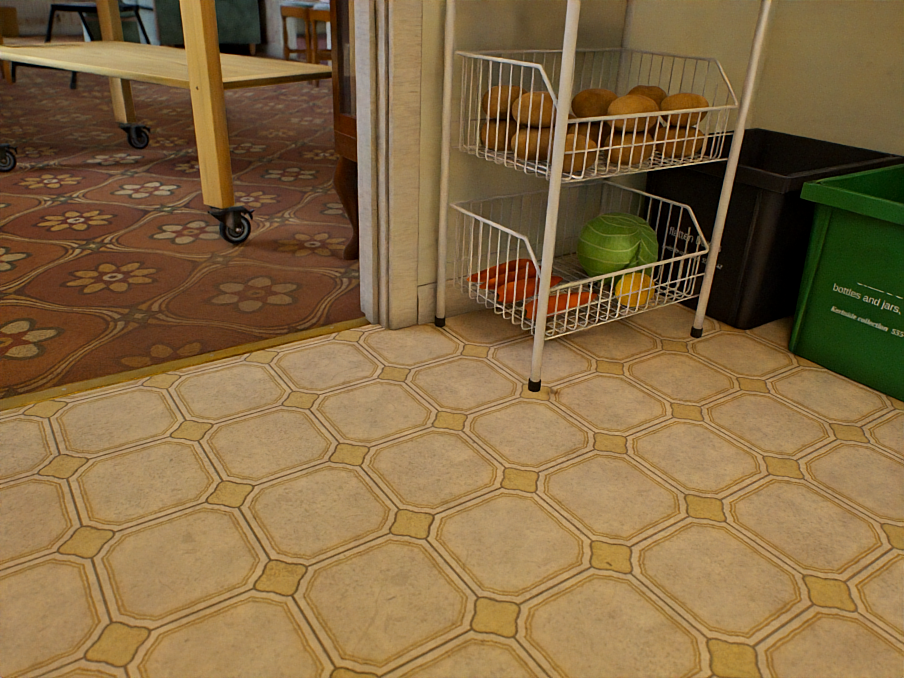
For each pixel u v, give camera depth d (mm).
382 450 997
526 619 739
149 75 1669
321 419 1062
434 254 1340
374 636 714
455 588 774
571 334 1353
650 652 707
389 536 843
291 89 4217
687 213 1419
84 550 806
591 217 1480
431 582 780
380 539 838
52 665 671
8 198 2027
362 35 1150
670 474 970
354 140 1495
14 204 1978
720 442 1044
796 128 1622
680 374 1226
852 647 721
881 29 1433
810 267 1233
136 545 816
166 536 830
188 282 1518
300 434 1026
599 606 758
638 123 1098
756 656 707
